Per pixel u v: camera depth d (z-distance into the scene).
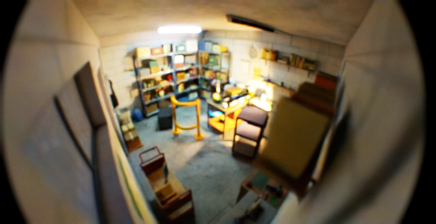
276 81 3.525
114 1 0.594
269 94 3.822
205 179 2.613
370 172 0.093
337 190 0.206
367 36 0.333
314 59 2.405
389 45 0.137
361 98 0.288
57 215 0.091
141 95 4.304
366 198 0.089
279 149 0.465
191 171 2.767
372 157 0.127
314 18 0.855
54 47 0.209
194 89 5.507
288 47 2.956
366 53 0.329
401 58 0.094
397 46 0.106
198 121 3.462
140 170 2.662
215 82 3.774
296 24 1.345
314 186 0.439
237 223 1.108
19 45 0.077
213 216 1.969
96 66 1.288
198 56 5.166
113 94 3.066
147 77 4.286
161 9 1.047
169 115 3.847
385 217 0.052
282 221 0.620
